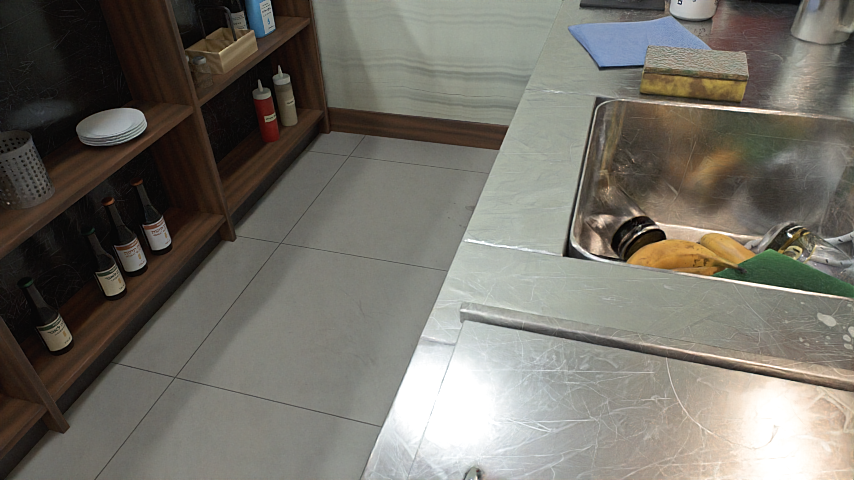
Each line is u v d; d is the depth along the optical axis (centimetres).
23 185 139.1
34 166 140.0
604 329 47.6
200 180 199.6
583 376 44.8
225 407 157.7
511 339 47.9
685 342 46.3
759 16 108.1
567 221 62.9
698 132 84.1
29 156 138.4
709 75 81.0
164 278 181.6
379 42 244.1
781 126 80.5
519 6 220.3
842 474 38.1
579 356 46.3
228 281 196.4
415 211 223.0
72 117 167.8
